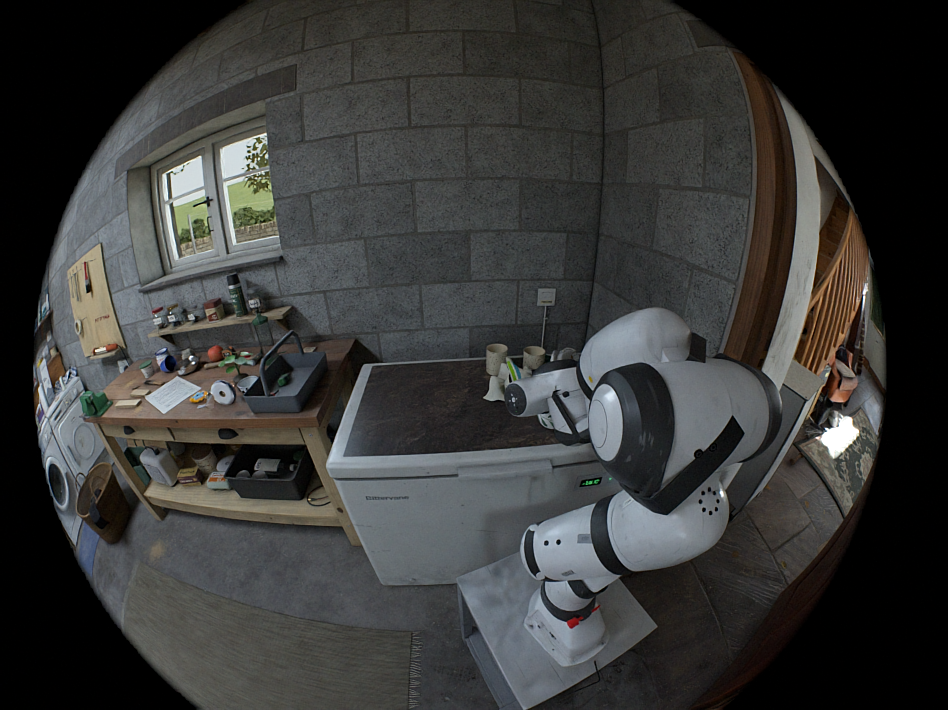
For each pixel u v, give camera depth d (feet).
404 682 2.957
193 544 4.389
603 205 4.097
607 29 2.507
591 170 3.919
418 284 4.670
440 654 3.337
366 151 3.658
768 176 1.446
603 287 4.474
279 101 3.114
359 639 3.455
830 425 6.000
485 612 2.162
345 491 2.984
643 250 3.337
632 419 0.745
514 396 2.188
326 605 3.874
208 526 4.810
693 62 1.530
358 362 5.250
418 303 4.816
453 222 4.244
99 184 2.745
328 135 3.485
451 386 3.887
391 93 3.278
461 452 2.921
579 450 2.889
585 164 3.876
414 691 2.854
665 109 2.286
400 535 3.417
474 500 3.146
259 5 1.809
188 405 3.428
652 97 2.402
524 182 4.001
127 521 4.326
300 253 4.276
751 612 2.842
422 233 4.299
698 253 2.438
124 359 4.712
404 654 3.311
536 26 2.779
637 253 3.470
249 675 2.599
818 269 6.173
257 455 5.328
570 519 1.453
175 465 4.691
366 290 4.652
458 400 3.633
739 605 3.072
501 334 5.158
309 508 4.555
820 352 4.945
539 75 3.215
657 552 0.838
